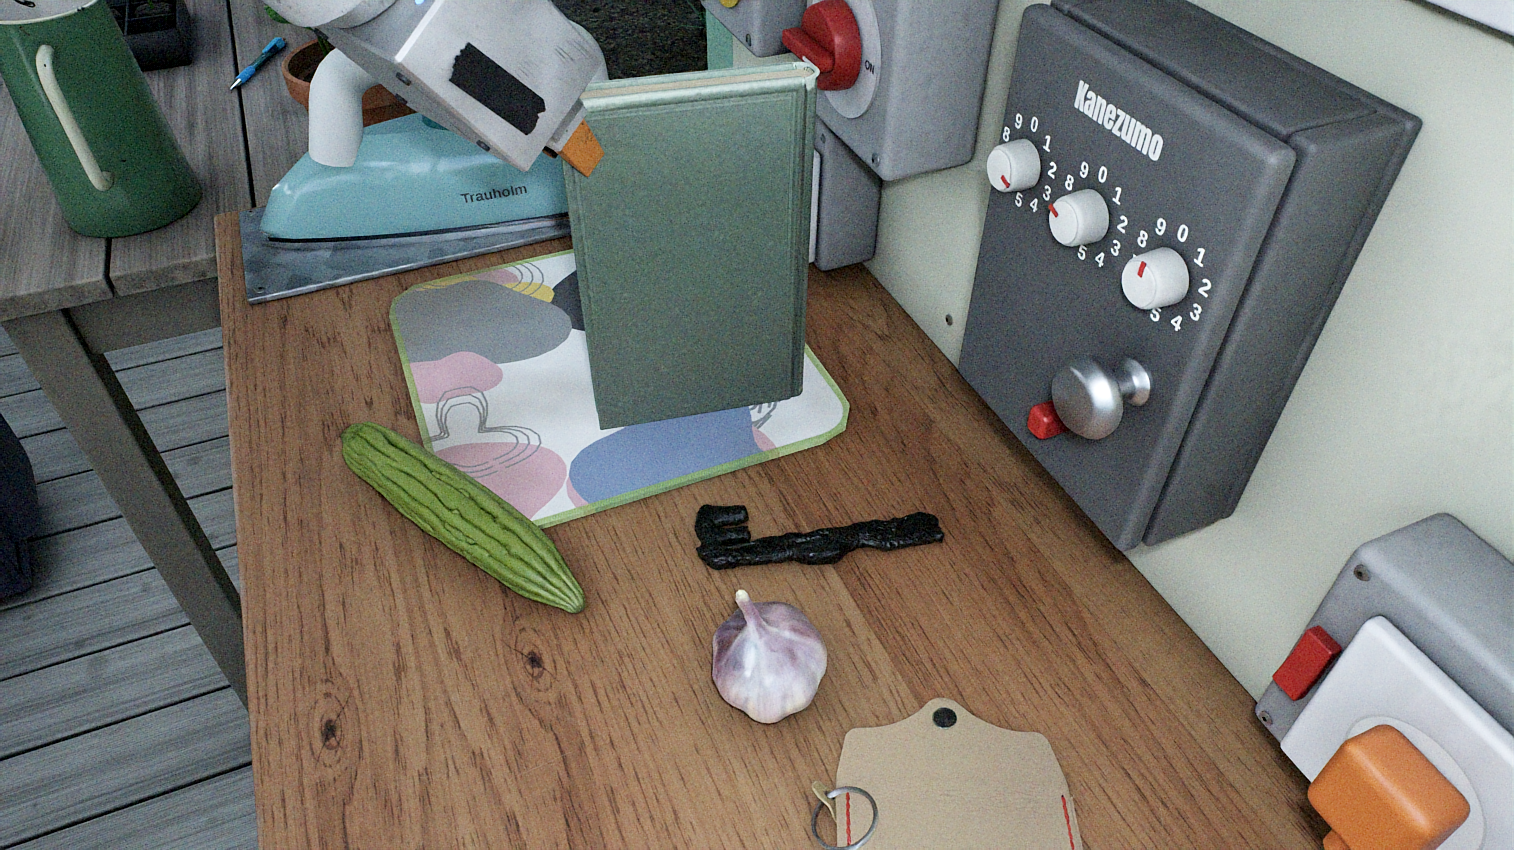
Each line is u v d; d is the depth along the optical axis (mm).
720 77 497
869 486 583
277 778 449
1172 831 434
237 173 1044
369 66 424
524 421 616
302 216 734
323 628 509
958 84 536
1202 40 373
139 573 1666
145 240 950
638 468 587
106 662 1540
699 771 453
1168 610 520
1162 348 380
